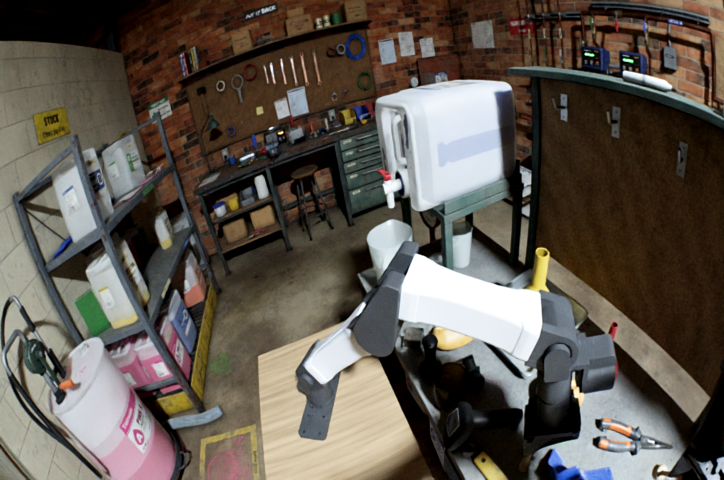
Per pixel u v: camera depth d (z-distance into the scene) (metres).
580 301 1.663
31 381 0.639
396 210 3.383
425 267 0.365
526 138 2.915
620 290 0.521
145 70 2.447
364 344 0.405
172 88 2.663
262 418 0.634
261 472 1.262
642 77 0.306
